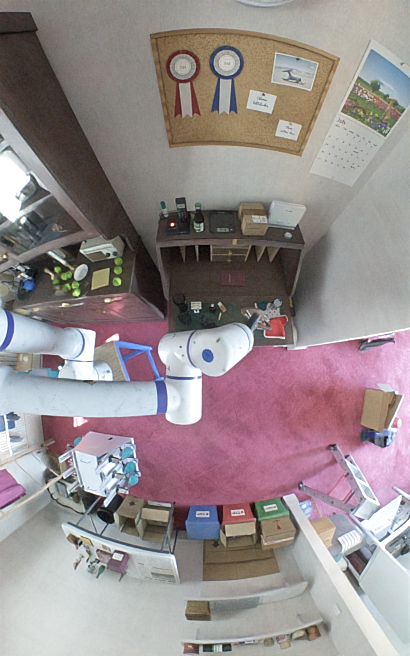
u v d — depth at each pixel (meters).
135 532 0.932
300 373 1.595
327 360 1.618
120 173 0.523
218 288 0.993
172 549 0.860
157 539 0.895
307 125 0.303
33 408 0.192
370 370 1.577
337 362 1.610
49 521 0.714
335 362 1.611
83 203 0.415
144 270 1.093
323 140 0.346
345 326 0.830
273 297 0.982
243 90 0.222
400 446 1.289
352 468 1.078
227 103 0.273
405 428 1.349
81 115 0.218
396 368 1.564
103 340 1.669
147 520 1.119
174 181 0.620
